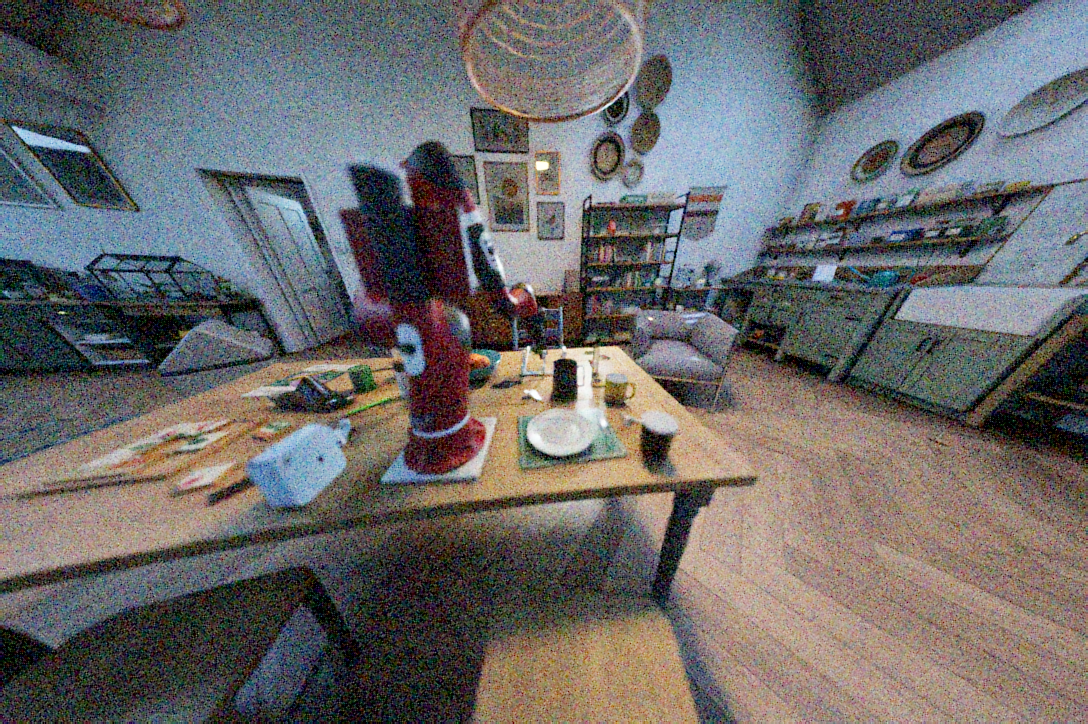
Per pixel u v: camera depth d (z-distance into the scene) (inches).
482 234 26.65
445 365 20.90
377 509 20.02
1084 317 61.87
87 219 110.14
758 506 50.58
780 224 128.60
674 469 23.06
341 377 42.32
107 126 100.20
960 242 86.07
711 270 132.41
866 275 94.57
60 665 22.89
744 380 99.38
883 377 87.53
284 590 25.32
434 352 20.09
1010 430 73.49
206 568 43.77
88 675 22.17
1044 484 58.25
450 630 34.85
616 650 20.85
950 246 87.62
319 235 178.55
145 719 19.92
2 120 98.54
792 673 32.12
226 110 99.67
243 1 90.69
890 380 86.16
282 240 131.85
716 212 128.60
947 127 88.30
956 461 62.87
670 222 129.16
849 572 41.42
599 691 19.16
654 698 18.96
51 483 23.89
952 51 89.45
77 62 94.51
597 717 18.27
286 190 161.60
